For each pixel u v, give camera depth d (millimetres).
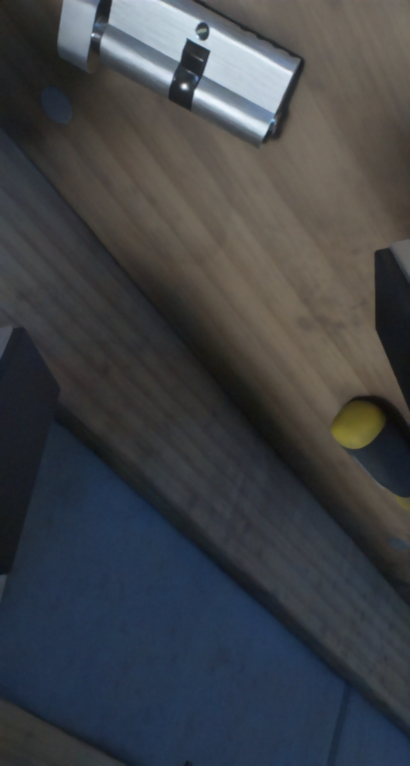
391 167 197
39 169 272
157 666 308
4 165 257
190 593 334
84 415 267
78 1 187
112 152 245
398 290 60
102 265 291
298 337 284
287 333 286
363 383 290
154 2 179
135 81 199
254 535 345
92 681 277
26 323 252
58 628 268
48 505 275
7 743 221
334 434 292
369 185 206
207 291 287
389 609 455
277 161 214
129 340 296
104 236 289
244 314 289
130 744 287
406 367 61
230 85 188
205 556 348
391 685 437
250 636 367
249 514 345
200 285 286
